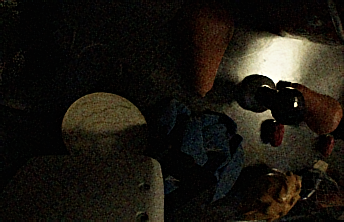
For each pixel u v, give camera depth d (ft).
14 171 0.394
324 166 1.222
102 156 0.386
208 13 0.580
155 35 0.784
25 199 0.257
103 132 0.528
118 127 0.531
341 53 0.944
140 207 0.269
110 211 0.255
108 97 0.500
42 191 0.276
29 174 0.319
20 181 0.300
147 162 0.368
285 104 0.665
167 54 0.817
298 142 1.090
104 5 0.713
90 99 0.494
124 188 0.299
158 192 0.309
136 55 0.799
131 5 0.730
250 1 0.787
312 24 0.524
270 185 0.930
